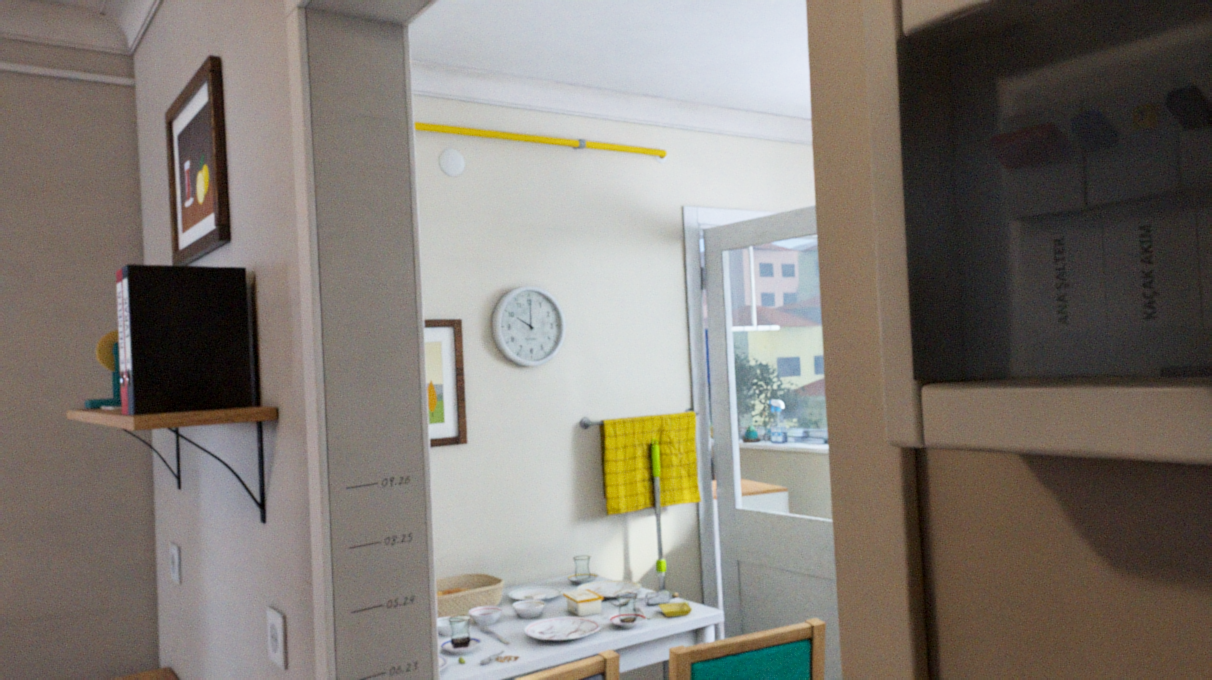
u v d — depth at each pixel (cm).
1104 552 46.1
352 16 146.7
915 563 54.1
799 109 390.8
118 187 263.2
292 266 153.1
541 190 339.8
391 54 150.0
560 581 327.7
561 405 340.9
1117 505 45.5
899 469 54.0
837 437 57.7
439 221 316.8
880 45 45.0
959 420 42.1
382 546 145.8
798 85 355.9
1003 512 50.3
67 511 253.4
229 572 194.8
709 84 348.4
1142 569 44.7
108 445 259.2
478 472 321.1
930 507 54.1
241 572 186.7
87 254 258.3
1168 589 43.8
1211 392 33.8
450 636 267.4
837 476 57.8
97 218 260.0
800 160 415.4
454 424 315.9
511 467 328.4
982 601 51.6
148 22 242.6
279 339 160.6
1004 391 40.3
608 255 355.3
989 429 40.9
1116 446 36.5
